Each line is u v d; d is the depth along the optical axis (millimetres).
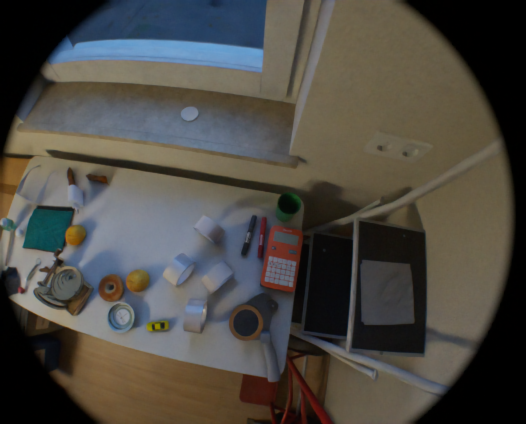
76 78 733
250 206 811
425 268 663
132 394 1205
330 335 804
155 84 737
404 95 403
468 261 513
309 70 484
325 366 1264
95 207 790
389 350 587
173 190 820
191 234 772
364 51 342
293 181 818
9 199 869
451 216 600
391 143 546
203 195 818
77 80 743
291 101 724
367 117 478
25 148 904
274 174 794
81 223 769
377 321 603
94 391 1189
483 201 491
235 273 737
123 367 1251
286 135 690
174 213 793
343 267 879
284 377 1275
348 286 857
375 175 686
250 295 718
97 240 753
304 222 1239
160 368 1263
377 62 355
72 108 706
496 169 452
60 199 794
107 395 1189
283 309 708
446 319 544
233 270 740
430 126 456
